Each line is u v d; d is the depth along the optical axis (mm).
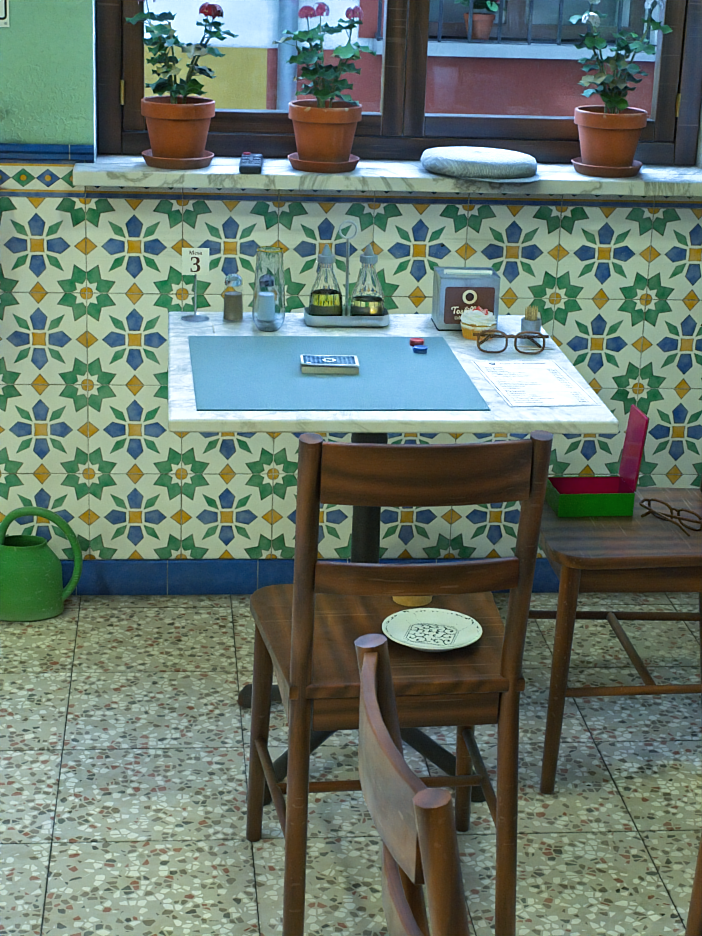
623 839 3030
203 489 3917
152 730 3352
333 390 2889
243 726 3380
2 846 2939
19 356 3783
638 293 3873
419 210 3768
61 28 3580
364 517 3145
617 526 3180
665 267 3860
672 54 3839
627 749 3345
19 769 3190
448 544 4015
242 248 3757
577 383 2984
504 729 2584
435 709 2565
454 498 2381
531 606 3986
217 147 3803
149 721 3387
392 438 3923
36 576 3780
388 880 1673
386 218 3767
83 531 3921
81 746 3282
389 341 3205
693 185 3705
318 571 2434
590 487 3312
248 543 3967
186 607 3915
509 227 3799
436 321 3320
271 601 2799
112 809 3067
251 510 3943
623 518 3221
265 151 3816
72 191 3684
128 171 3585
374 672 1683
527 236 3809
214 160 3755
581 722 3445
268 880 2869
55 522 3788
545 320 3872
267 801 3095
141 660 3645
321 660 2598
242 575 3981
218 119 3789
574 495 3206
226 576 3978
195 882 2855
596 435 3967
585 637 3833
